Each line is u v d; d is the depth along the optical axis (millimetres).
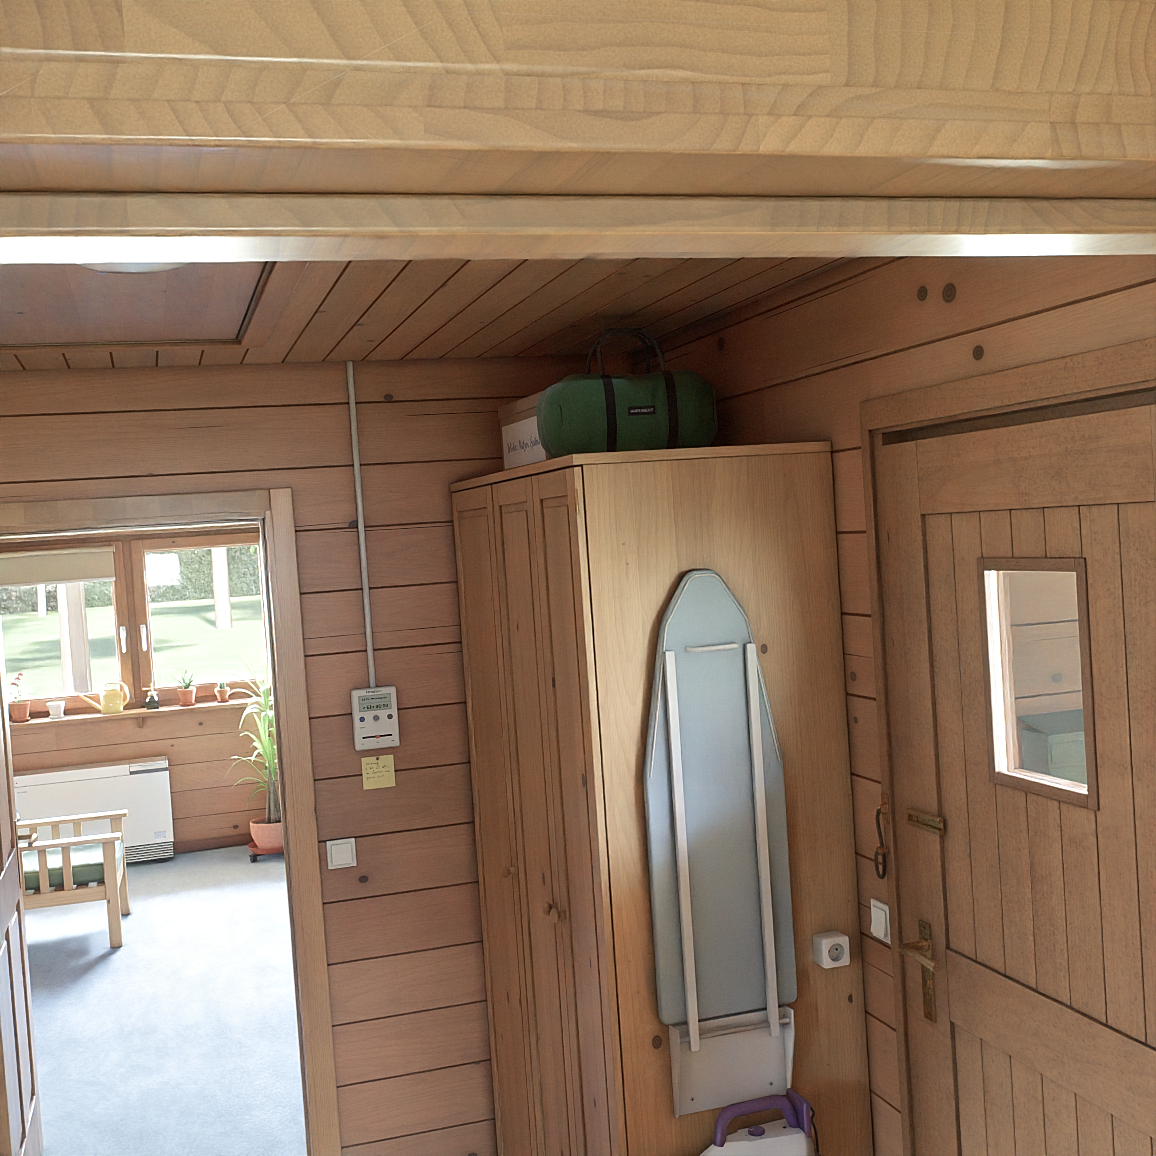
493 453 4035
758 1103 2880
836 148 356
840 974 3021
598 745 2854
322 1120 3905
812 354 3051
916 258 2620
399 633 3962
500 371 4037
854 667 2974
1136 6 381
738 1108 2867
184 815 9041
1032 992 2425
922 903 2760
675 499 2893
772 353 3242
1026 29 371
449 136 327
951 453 2542
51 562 8795
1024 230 420
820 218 400
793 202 397
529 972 3508
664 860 2868
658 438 3340
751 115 349
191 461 3789
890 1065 2952
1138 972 2164
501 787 3664
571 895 3092
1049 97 374
